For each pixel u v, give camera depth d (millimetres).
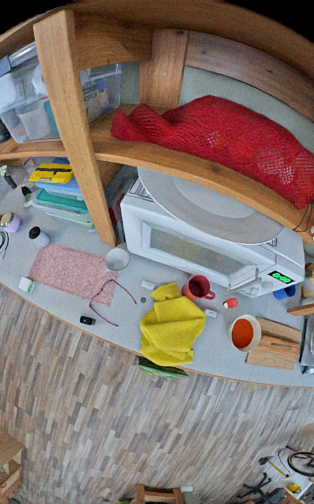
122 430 1206
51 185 449
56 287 606
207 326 599
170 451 1137
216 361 561
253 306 630
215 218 346
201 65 196
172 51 167
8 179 675
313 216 272
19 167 837
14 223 612
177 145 260
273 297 646
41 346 1404
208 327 598
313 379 522
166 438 1194
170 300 595
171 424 1251
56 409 1213
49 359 1374
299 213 266
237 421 1251
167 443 1173
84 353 1426
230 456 1084
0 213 709
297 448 974
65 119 183
